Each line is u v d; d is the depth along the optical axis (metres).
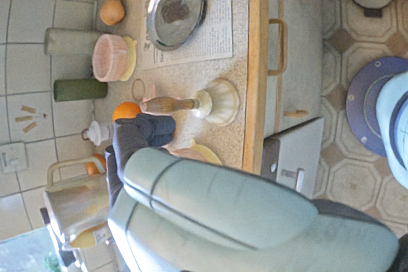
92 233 0.686
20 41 0.475
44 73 0.561
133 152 0.078
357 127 0.955
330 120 1.078
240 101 0.365
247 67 0.348
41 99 0.569
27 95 0.530
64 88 0.525
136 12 0.503
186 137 0.454
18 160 0.520
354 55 0.940
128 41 0.529
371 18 0.841
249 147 0.367
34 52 0.520
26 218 0.554
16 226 0.523
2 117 0.474
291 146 0.607
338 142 1.066
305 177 0.846
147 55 0.492
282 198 0.056
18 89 0.503
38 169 0.587
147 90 0.512
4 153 0.483
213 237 0.058
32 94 0.542
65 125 0.650
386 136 0.326
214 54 0.378
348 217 0.051
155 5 0.445
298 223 0.051
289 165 0.623
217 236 0.057
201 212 0.059
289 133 0.588
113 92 0.617
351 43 0.937
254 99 0.348
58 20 0.555
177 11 0.409
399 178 0.313
